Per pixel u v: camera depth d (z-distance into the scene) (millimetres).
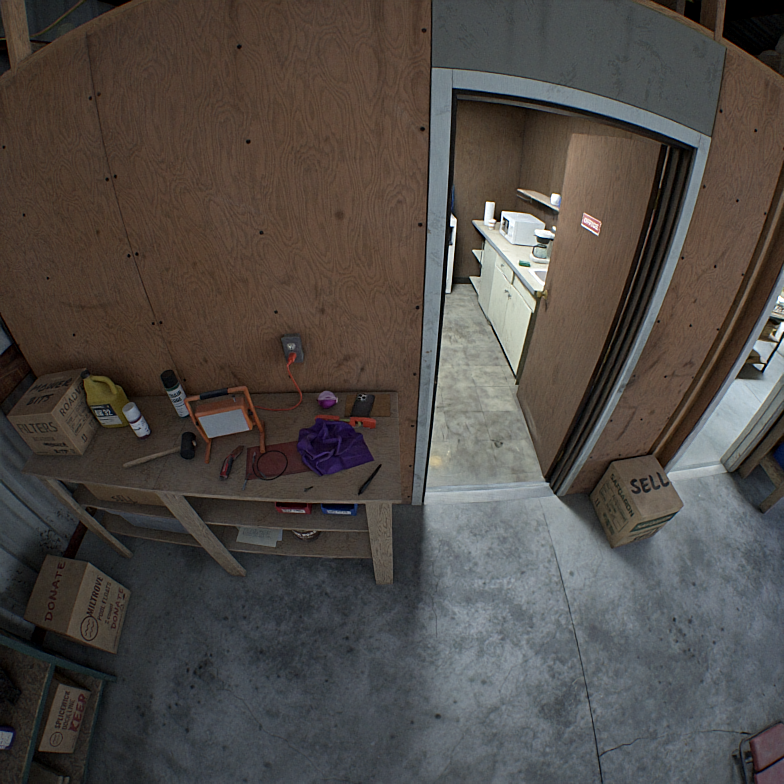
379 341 1310
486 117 3087
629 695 1137
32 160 675
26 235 857
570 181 1612
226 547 1540
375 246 1062
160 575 1651
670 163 872
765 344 3845
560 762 960
